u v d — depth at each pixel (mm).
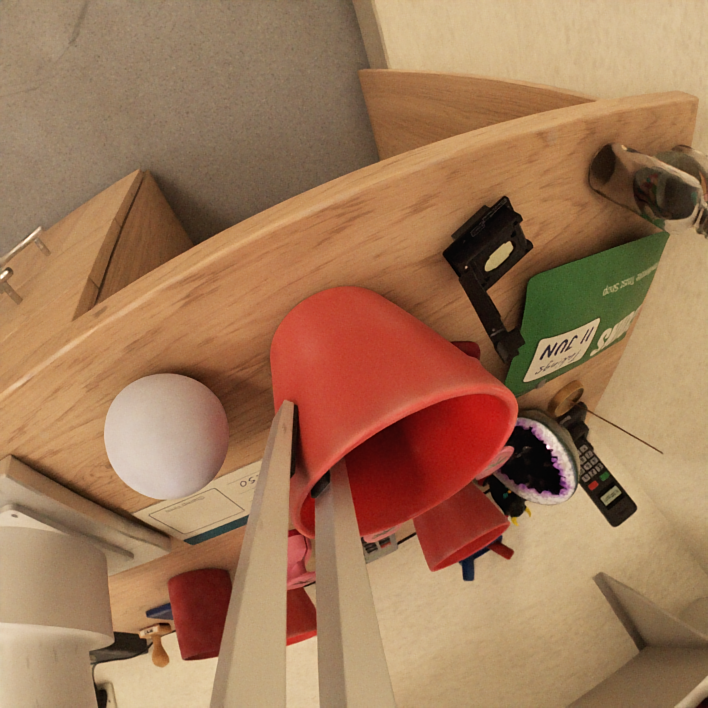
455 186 170
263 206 830
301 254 165
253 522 93
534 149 169
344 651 71
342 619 78
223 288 160
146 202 554
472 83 410
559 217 212
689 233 274
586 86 293
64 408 163
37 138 501
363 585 89
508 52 358
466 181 170
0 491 157
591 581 457
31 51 378
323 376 133
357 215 162
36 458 174
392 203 164
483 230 184
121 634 502
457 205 178
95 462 197
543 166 179
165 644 551
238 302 169
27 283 367
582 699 332
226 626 72
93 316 152
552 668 393
